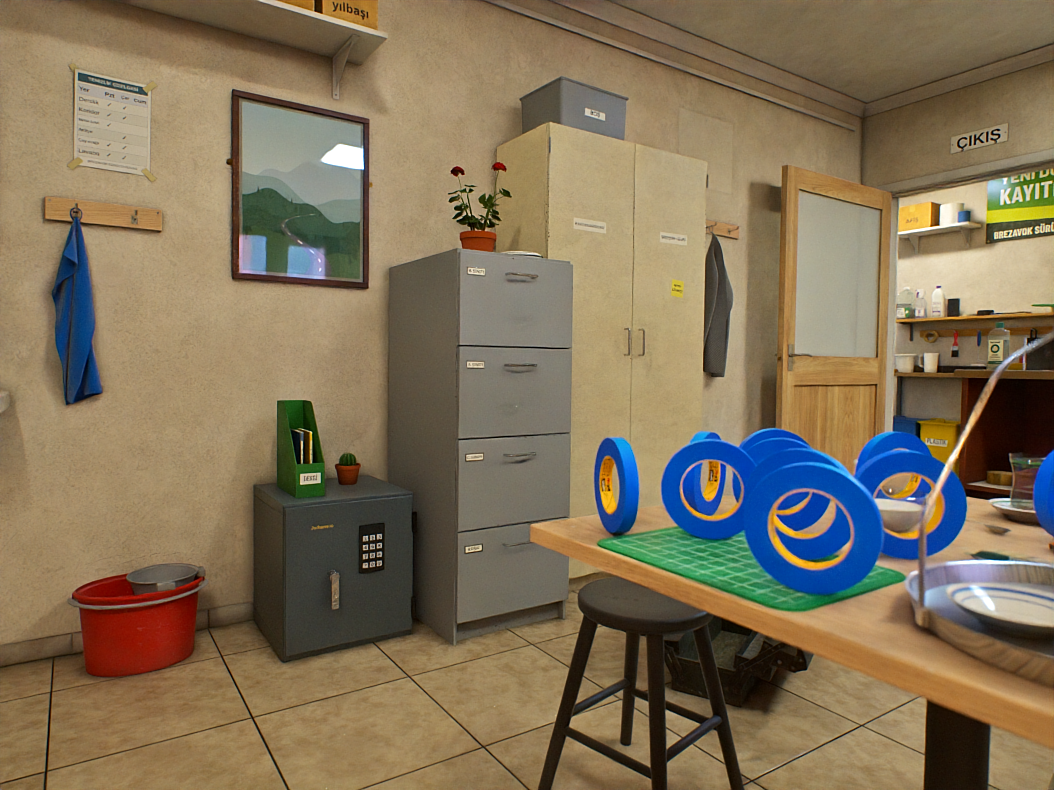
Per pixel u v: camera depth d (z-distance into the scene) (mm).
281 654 2164
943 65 3891
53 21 2114
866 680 2080
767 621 644
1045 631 555
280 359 2526
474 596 2311
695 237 3138
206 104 2359
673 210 3055
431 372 2419
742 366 3963
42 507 2142
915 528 983
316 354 2599
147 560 2308
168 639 2106
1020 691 488
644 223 2961
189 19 2313
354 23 2403
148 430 2296
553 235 2696
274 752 1658
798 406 3942
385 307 2745
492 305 2310
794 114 4147
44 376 2133
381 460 2758
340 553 2229
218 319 2404
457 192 2905
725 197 3833
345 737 1729
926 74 4013
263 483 2508
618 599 1467
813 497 926
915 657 543
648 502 3032
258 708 1867
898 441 1068
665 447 3079
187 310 2349
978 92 3965
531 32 3083
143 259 2271
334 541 2217
